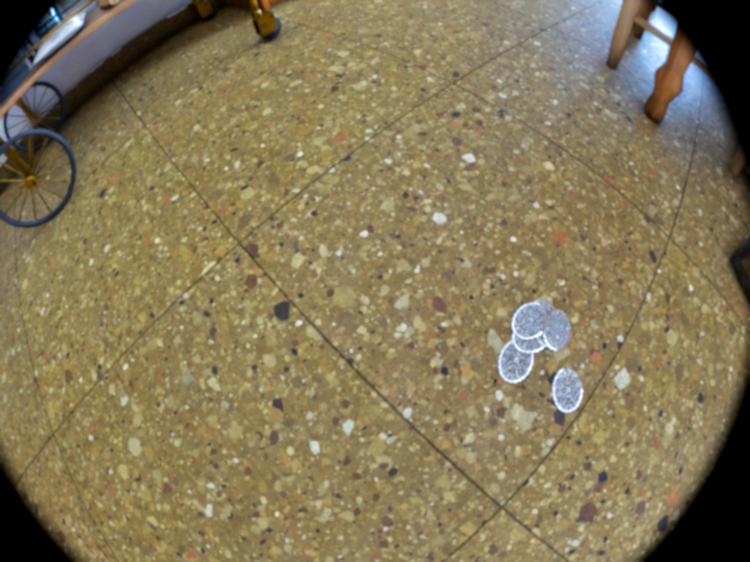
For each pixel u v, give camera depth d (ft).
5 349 1.306
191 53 2.238
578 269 1.148
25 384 1.198
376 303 1.192
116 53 2.240
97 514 0.917
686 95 1.560
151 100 2.003
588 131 1.431
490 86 1.617
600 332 1.039
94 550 0.836
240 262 1.324
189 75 2.056
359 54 1.853
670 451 0.792
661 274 1.082
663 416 0.858
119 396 1.139
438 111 1.556
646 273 1.096
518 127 1.470
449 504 0.888
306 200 1.408
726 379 0.829
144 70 2.293
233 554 0.862
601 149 1.376
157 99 1.990
